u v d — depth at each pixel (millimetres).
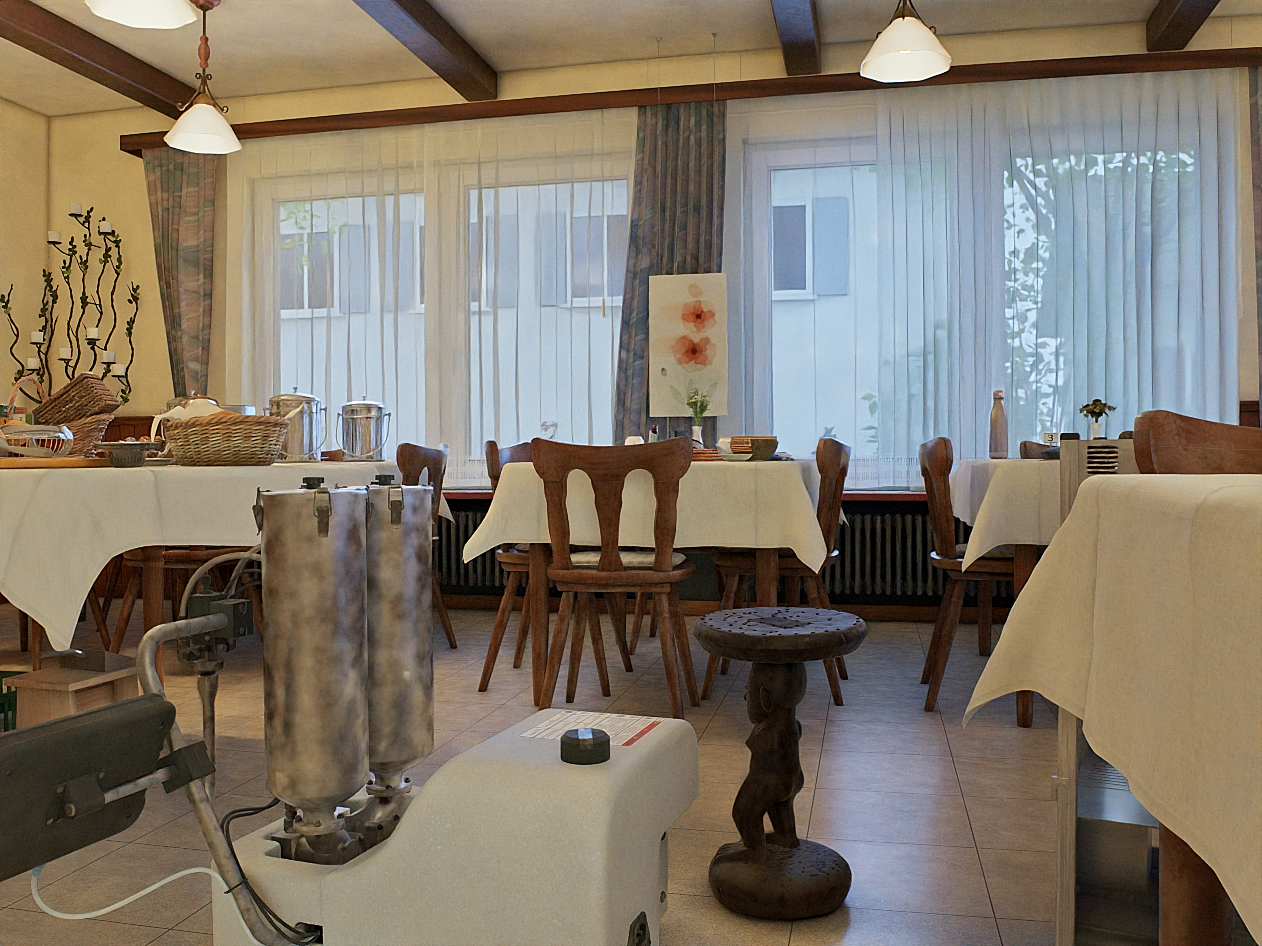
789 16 4348
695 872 1979
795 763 1844
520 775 1404
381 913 1430
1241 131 4626
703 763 2689
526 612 3854
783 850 1871
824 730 3003
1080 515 968
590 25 4784
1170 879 908
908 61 3703
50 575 1962
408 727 1728
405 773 2610
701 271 4961
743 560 3356
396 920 1423
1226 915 889
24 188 5778
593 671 3852
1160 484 742
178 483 2151
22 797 1202
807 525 2986
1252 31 4608
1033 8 4581
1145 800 696
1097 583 895
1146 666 727
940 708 3249
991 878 1932
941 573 4744
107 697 2846
